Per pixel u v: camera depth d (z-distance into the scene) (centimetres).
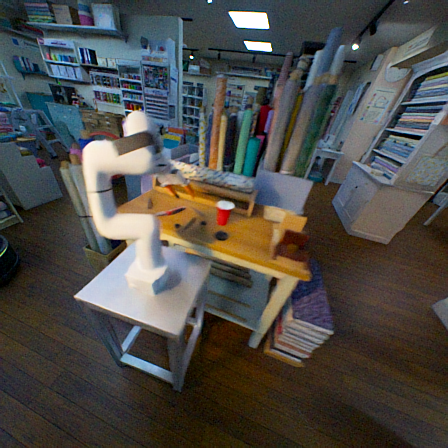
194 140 254.1
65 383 91.9
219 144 148.5
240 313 112.1
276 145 98.3
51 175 218.1
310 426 90.3
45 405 84.9
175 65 278.1
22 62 411.0
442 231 295.9
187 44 478.7
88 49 300.6
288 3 233.0
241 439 83.9
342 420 93.6
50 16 285.7
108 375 96.5
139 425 83.5
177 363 68.0
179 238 80.1
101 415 84.5
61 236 177.2
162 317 56.9
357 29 271.0
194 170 100.3
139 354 106.0
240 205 108.8
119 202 243.3
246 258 73.3
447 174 185.1
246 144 157.0
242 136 152.2
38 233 176.6
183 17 320.6
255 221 95.6
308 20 266.8
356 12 230.0
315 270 112.2
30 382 90.6
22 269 142.1
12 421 79.8
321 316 86.8
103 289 62.2
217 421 87.7
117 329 115.4
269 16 272.4
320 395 100.9
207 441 82.1
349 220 255.8
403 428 94.0
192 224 86.0
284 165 111.0
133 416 85.6
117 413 85.7
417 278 192.4
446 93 173.5
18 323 111.2
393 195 210.1
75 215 207.6
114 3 307.4
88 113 337.8
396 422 95.6
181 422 85.9
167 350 109.4
